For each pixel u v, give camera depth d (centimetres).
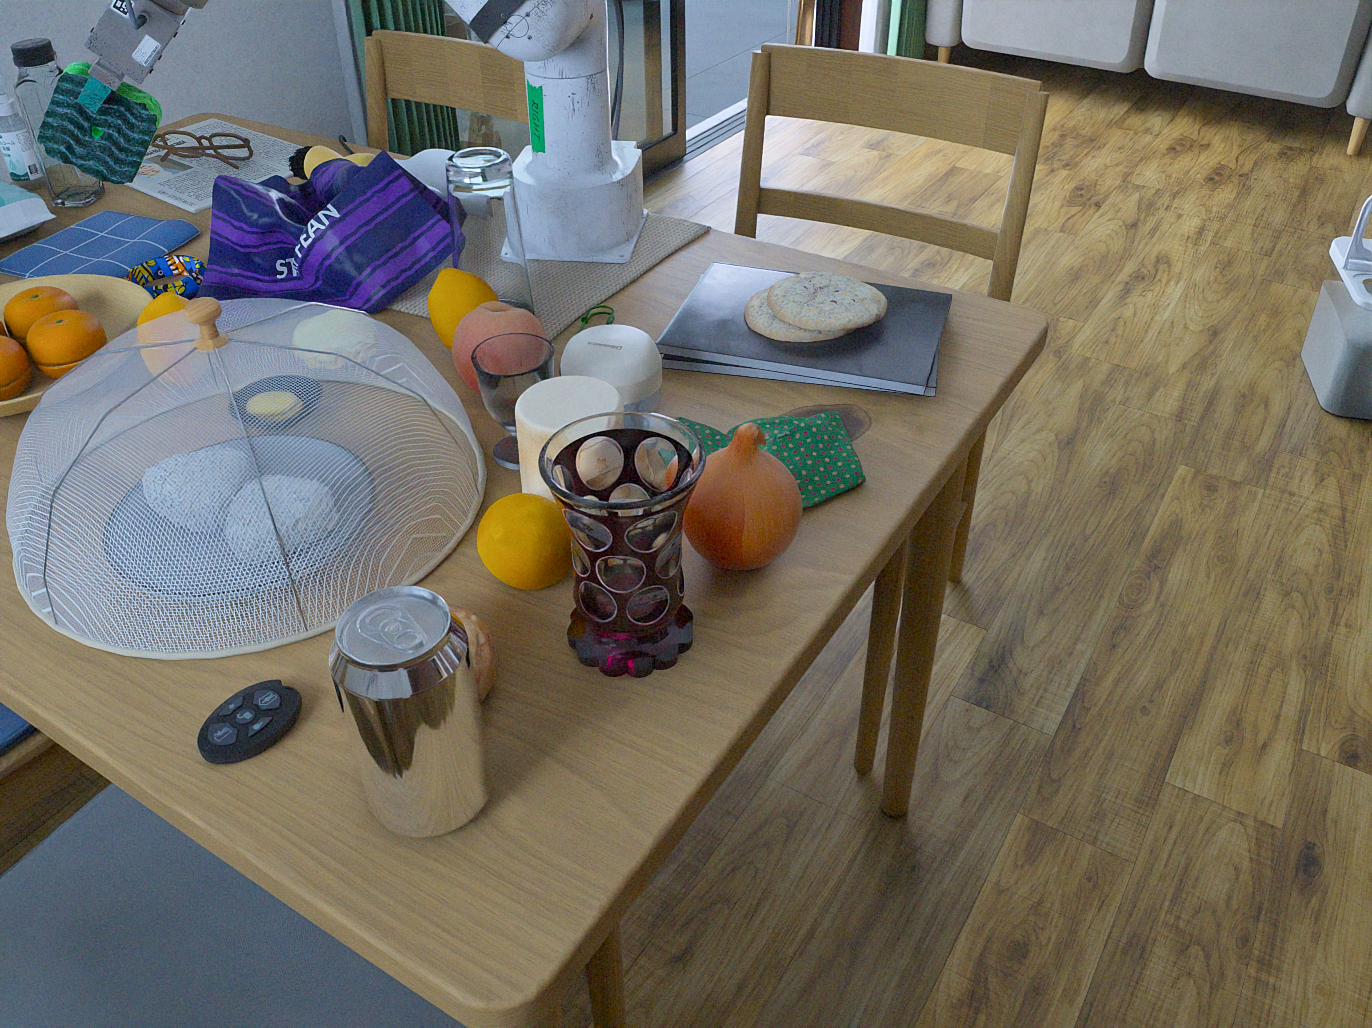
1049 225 290.2
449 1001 51.1
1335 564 180.8
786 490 70.1
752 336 95.6
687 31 446.4
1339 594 175.0
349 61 194.7
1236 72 334.7
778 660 67.5
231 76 183.2
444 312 92.9
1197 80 343.0
